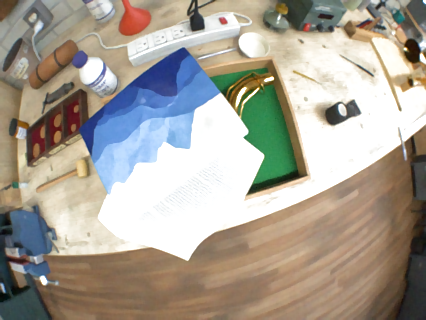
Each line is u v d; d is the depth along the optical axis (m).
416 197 1.062
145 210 0.295
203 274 1.121
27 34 0.287
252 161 0.313
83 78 0.261
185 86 0.321
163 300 1.090
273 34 0.380
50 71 0.333
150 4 0.394
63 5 0.302
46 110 0.360
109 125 0.311
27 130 0.323
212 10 0.389
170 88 0.321
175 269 1.124
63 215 0.329
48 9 0.272
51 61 0.315
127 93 0.317
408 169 1.198
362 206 1.165
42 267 0.255
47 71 0.327
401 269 1.044
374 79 0.374
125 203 0.295
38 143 0.342
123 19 0.347
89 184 0.339
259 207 0.336
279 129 0.345
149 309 1.075
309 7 0.287
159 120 0.324
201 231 0.316
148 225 0.290
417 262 0.823
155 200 0.300
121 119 0.316
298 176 0.329
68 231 0.325
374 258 1.098
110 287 1.091
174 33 0.339
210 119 0.313
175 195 0.303
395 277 1.037
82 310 1.039
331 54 0.378
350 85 0.368
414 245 0.988
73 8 0.341
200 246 1.143
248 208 0.335
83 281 1.086
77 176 0.340
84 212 0.332
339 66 0.374
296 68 0.369
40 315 0.793
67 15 0.350
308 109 0.358
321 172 0.343
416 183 1.070
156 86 0.320
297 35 0.382
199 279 1.115
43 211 0.329
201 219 0.297
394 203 1.159
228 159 0.306
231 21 0.345
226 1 0.394
